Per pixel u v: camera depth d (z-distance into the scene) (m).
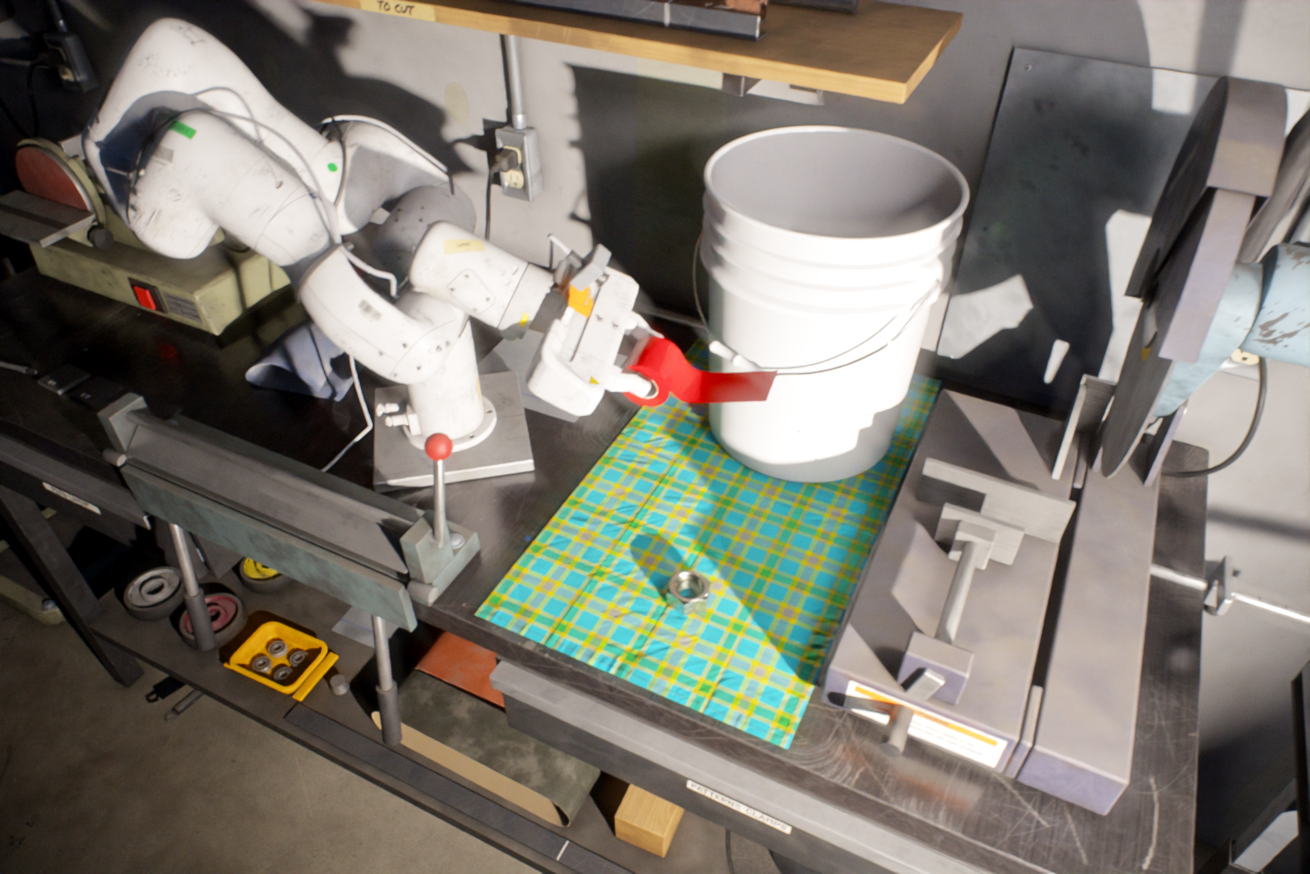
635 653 0.975
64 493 1.423
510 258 0.899
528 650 0.982
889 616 0.924
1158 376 0.735
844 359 1.034
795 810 0.955
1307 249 0.799
